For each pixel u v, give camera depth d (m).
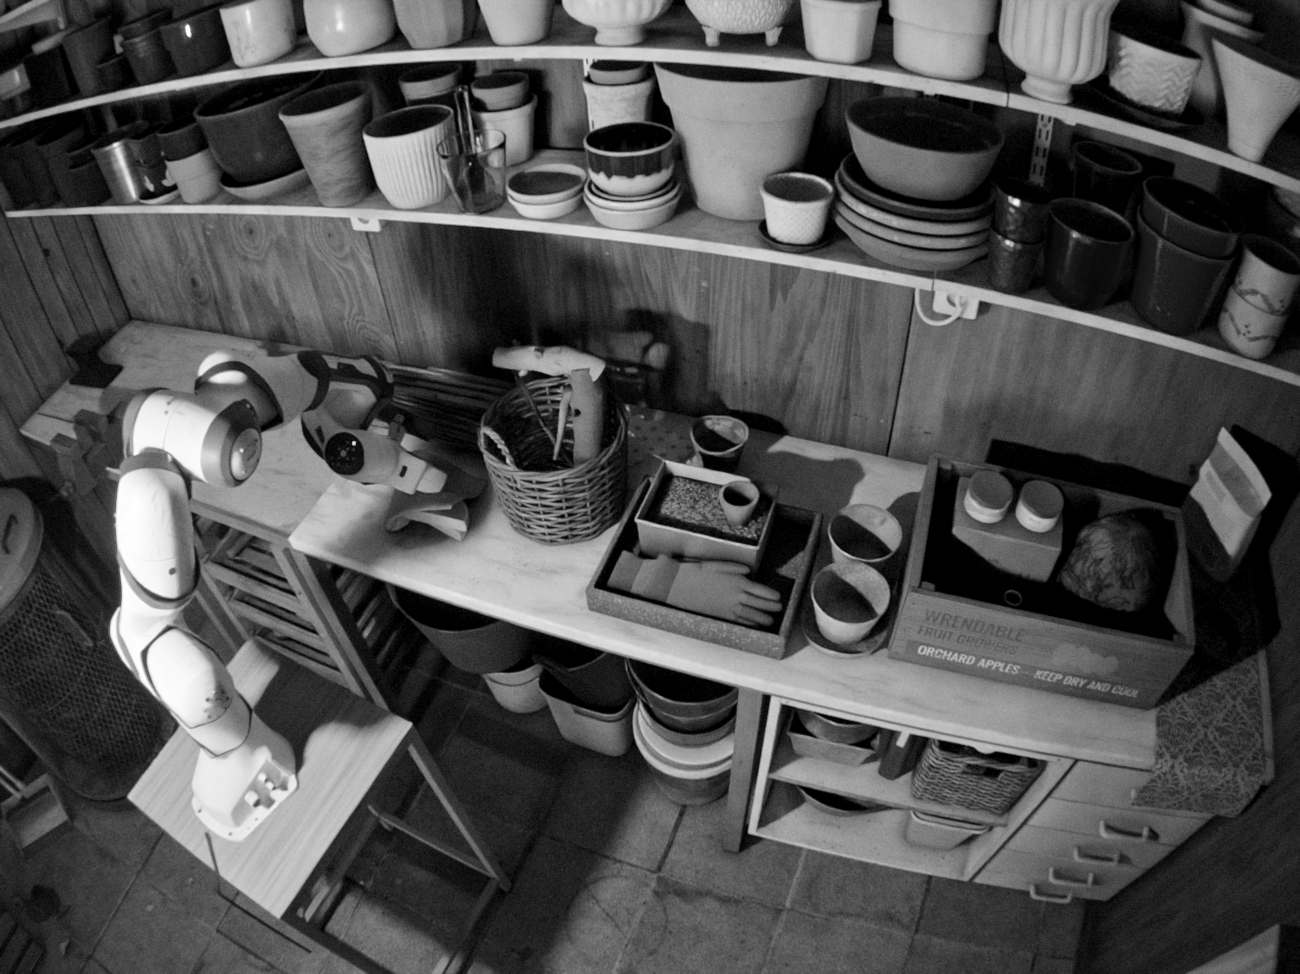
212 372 1.003
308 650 2.351
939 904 1.821
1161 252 0.886
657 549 1.487
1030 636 1.169
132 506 0.889
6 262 1.864
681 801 2.099
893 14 0.861
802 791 1.813
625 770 2.216
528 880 1.985
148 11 1.523
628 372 1.803
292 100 1.308
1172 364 1.265
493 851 2.051
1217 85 0.807
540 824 2.107
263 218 1.880
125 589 0.936
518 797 2.170
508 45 1.053
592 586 1.429
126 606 0.949
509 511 1.571
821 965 1.747
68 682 1.810
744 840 2.033
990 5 0.797
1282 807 0.958
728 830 1.906
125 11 1.540
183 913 1.868
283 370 1.124
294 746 1.287
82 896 1.862
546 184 1.297
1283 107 0.653
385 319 1.970
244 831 1.156
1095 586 1.211
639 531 1.468
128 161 1.518
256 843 1.150
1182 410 1.313
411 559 1.576
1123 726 1.172
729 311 1.597
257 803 1.166
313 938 1.151
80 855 1.968
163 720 2.362
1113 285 0.960
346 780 1.240
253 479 1.784
